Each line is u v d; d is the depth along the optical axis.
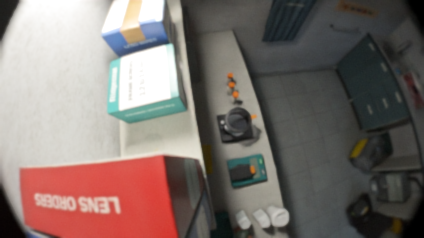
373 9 0.877
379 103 1.324
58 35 0.182
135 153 0.360
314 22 1.126
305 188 1.533
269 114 1.816
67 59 0.211
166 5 0.369
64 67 0.204
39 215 0.079
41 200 0.084
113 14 0.313
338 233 1.312
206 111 0.923
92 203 0.088
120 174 0.096
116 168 0.098
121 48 0.342
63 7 0.182
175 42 0.469
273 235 0.693
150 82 0.311
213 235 0.699
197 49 1.072
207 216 0.247
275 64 1.778
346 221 1.355
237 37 1.244
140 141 0.369
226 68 1.018
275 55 1.591
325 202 1.463
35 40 0.133
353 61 1.606
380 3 0.796
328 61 1.860
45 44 0.155
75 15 0.221
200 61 1.037
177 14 0.517
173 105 0.336
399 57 1.128
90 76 0.283
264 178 0.759
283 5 0.857
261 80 1.962
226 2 0.887
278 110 1.832
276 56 1.612
